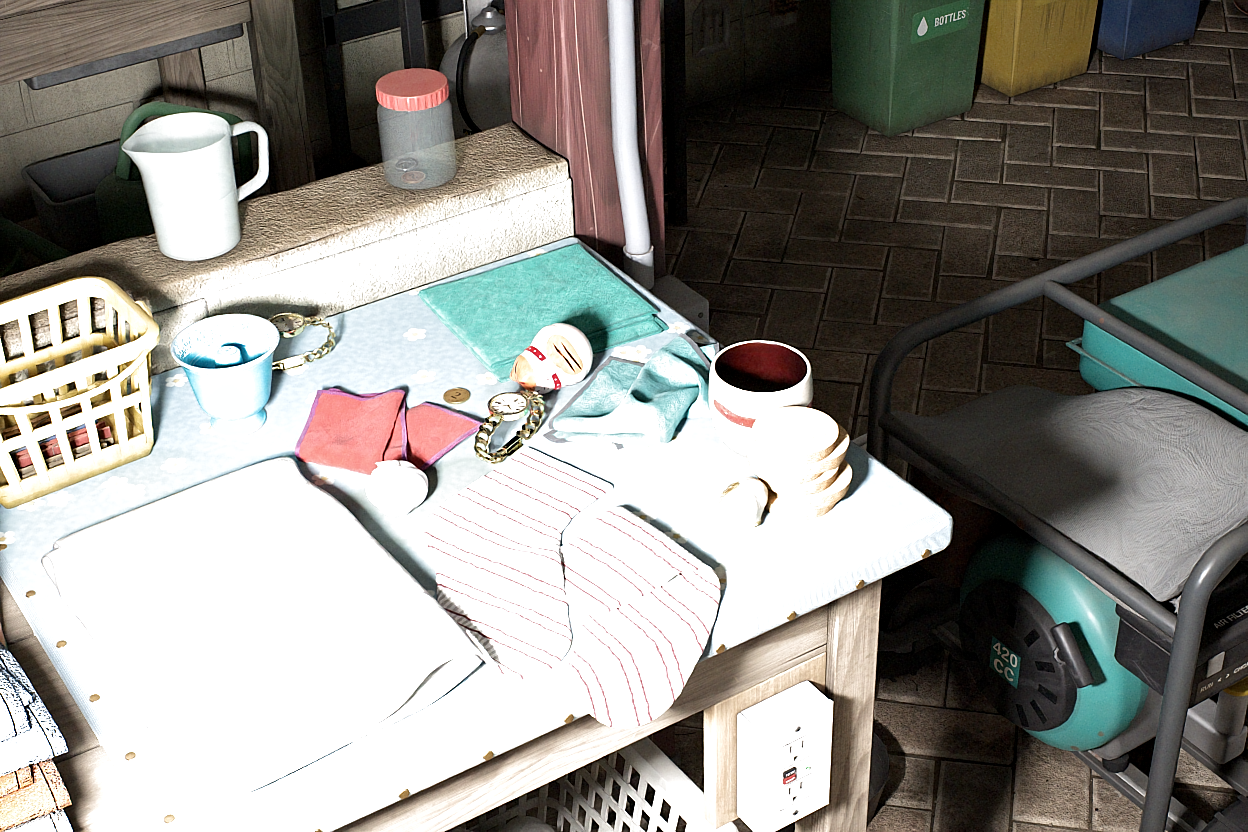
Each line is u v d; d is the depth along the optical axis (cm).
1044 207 385.5
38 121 346.1
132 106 354.7
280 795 131.8
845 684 167.3
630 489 160.6
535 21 192.5
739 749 163.8
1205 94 428.4
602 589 148.2
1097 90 432.4
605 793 205.1
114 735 137.3
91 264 179.9
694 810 190.0
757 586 149.4
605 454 165.0
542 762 151.3
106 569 150.6
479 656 140.6
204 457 166.4
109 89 350.6
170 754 134.4
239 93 365.8
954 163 403.7
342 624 143.2
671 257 372.3
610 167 199.8
